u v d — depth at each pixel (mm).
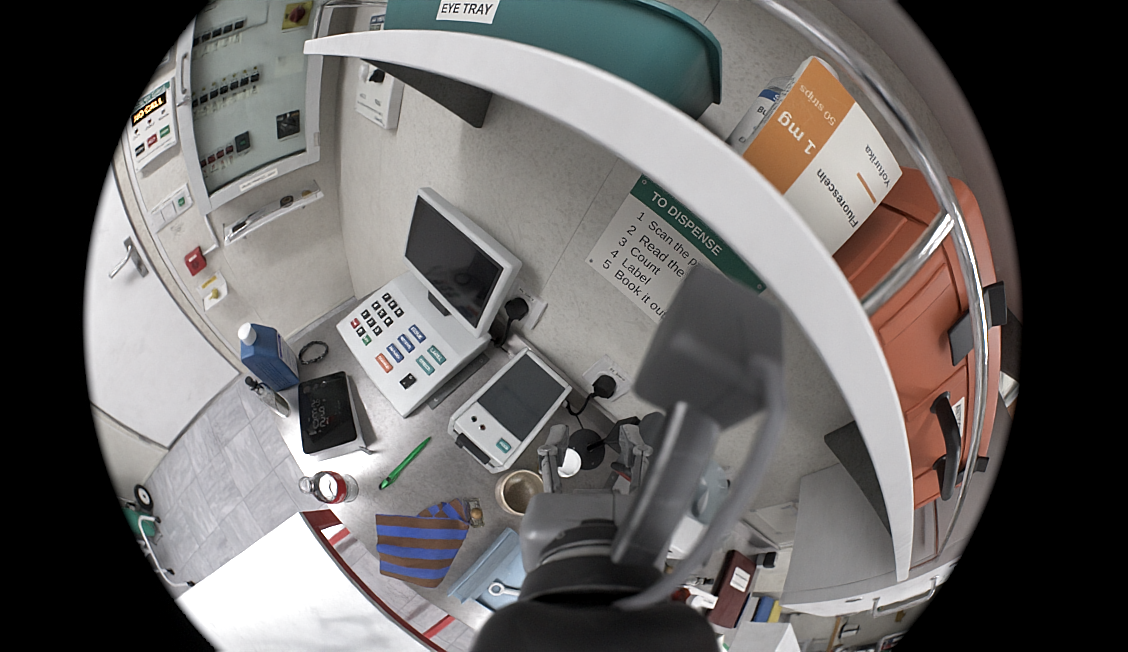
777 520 422
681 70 78
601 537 63
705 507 363
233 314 640
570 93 51
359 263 1068
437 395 481
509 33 92
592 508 82
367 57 72
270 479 649
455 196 481
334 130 642
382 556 267
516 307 491
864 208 69
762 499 426
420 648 164
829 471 275
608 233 351
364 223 815
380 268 912
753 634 348
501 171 393
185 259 288
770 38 101
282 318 965
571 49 88
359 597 185
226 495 420
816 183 81
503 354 598
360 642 123
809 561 175
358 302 512
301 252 885
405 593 668
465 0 80
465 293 440
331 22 261
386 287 507
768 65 126
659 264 333
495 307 436
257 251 646
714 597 358
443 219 397
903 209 51
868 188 61
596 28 74
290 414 322
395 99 392
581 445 525
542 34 87
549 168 348
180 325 337
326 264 1076
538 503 86
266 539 154
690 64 75
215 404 609
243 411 720
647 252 334
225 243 423
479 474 431
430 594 260
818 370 254
